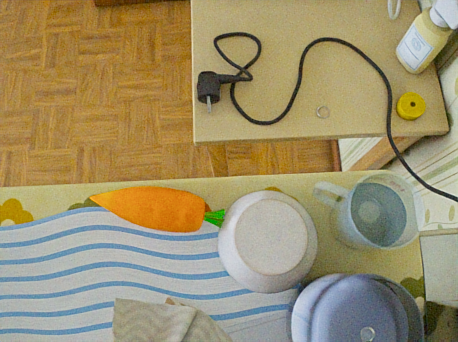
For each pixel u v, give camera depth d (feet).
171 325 1.157
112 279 1.246
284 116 2.001
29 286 1.244
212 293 1.228
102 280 1.246
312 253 1.139
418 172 2.387
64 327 1.210
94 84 4.615
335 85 2.038
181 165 4.335
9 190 1.333
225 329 1.195
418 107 1.939
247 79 1.988
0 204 1.319
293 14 2.153
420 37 1.803
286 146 4.361
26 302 1.231
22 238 1.284
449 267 1.257
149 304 1.220
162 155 4.370
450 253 1.268
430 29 1.684
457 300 1.183
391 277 1.228
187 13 4.832
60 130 4.477
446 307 1.012
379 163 2.753
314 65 2.070
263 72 2.067
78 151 4.406
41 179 4.333
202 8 2.177
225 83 1.991
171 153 4.373
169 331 1.146
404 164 1.858
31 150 4.424
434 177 2.185
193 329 1.168
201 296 1.226
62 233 1.286
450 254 1.267
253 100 2.028
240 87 2.048
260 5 2.173
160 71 4.637
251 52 2.099
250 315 1.208
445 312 1.015
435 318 1.076
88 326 1.210
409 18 2.136
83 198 1.318
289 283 1.129
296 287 1.225
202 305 1.219
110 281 1.244
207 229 1.278
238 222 1.117
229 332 1.193
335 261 1.245
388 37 2.105
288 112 2.006
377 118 1.986
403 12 2.147
